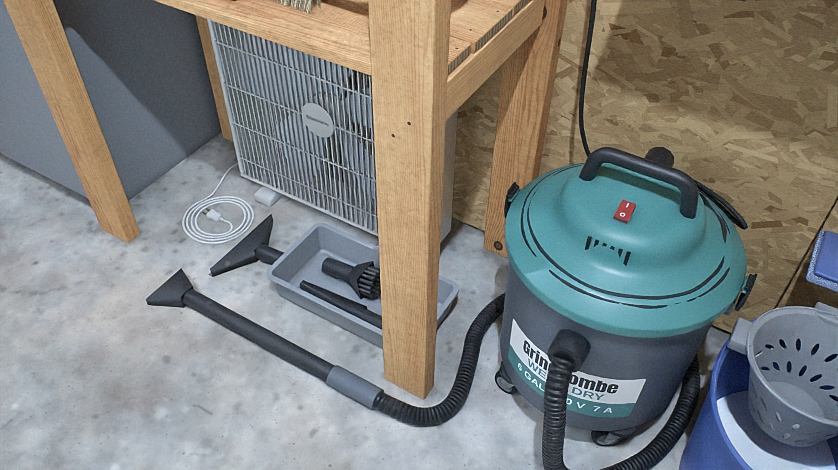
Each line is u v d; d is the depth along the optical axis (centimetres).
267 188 166.2
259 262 152.4
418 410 123.2
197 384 130.4
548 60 118.1
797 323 108.0
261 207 164.9
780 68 103.1
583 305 94.9
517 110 127.8
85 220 161.2
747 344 102.3
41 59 126.0
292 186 160.5
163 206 164.8
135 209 164.0
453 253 154.9
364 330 134.7
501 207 145.1
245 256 150.2
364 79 127.6
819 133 105.8
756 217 120.0
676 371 106.6
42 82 131.1
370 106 131.0
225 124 179.2
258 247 150.8
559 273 97.2
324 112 138.7
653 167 94.9
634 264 95.1
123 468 118.6
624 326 93.4
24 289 146.4
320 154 148.7
